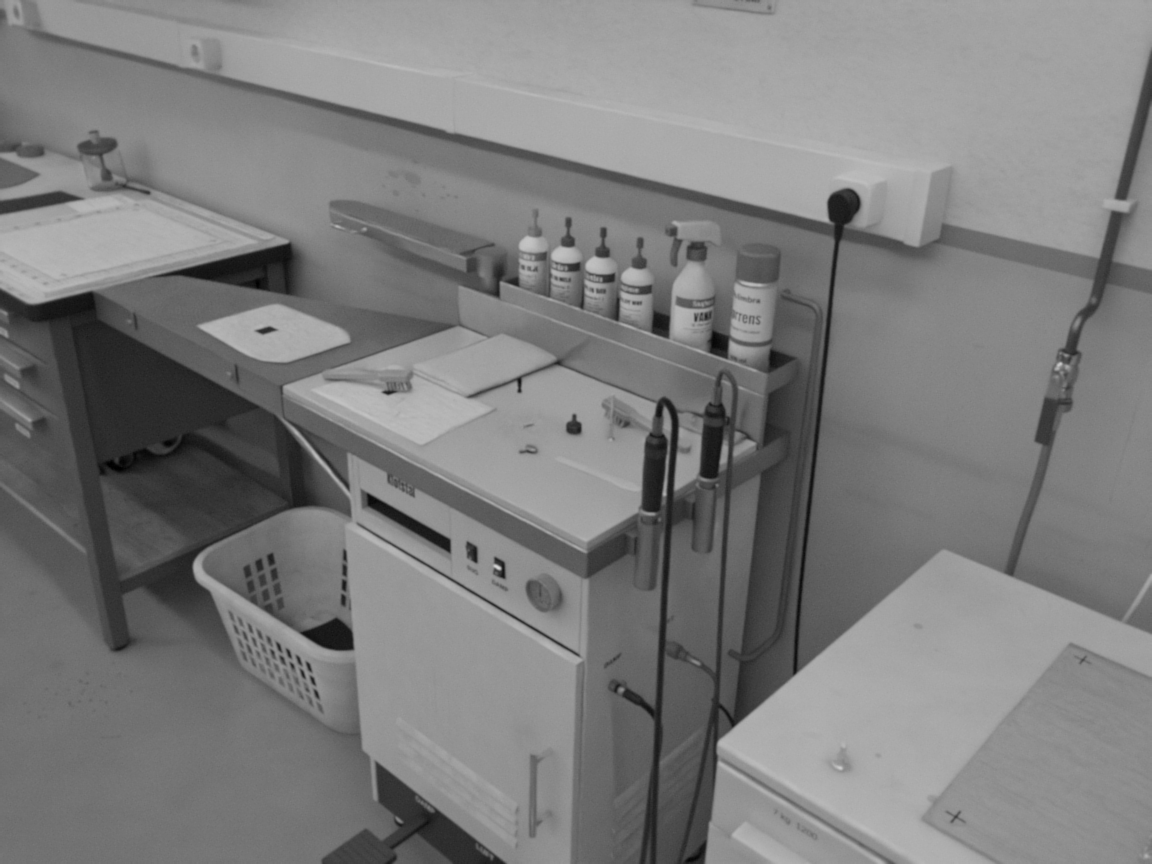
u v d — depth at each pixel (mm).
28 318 2247
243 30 2506
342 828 2204
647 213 1908
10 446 3158
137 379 2527
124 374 2499
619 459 1668
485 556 1677
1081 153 1404
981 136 1481
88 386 2445
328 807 2252
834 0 1560
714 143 1696
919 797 1167
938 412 1654
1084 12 1351
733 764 1228
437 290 2362
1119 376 1459
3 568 2969
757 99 1693
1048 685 1330
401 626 1874
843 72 1585
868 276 1660
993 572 1549
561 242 1932
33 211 2796
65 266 2394
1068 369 1418
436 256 2127
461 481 1609
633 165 1816
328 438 1817
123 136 3079
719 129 1693
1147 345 1423
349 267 2552
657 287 1946
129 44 2776
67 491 2945
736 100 1718
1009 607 1476
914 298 1621
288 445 2853
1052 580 1616
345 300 2606
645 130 1777
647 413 1811
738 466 1703
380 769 2137
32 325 2353
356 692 2354
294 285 2733
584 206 2002
